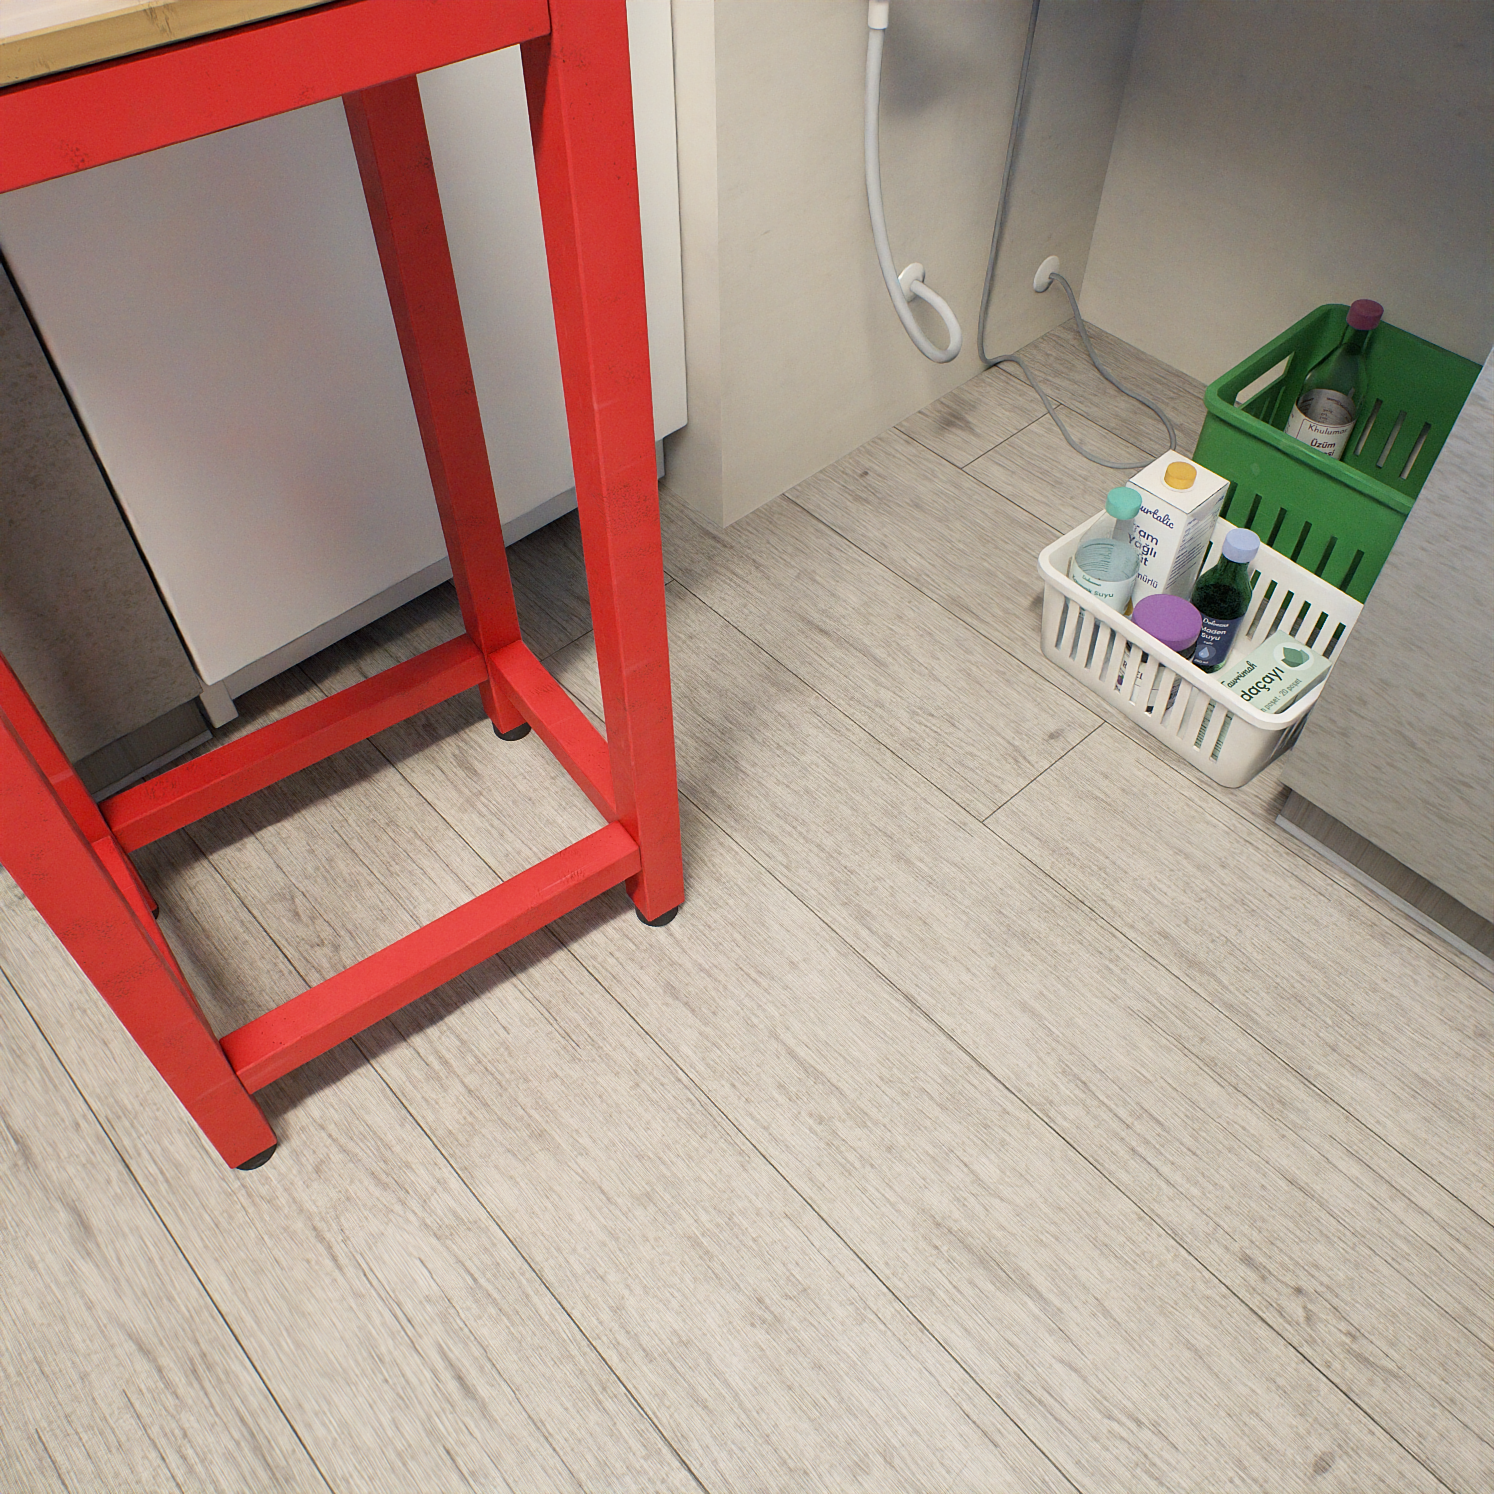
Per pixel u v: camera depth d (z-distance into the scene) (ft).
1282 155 5.013
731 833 4.298
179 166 3.183
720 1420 3.213
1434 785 3.510
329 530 4.113
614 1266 3.440
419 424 3.619
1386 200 4.814
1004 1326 3.346
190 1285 3.417
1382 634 3.382
